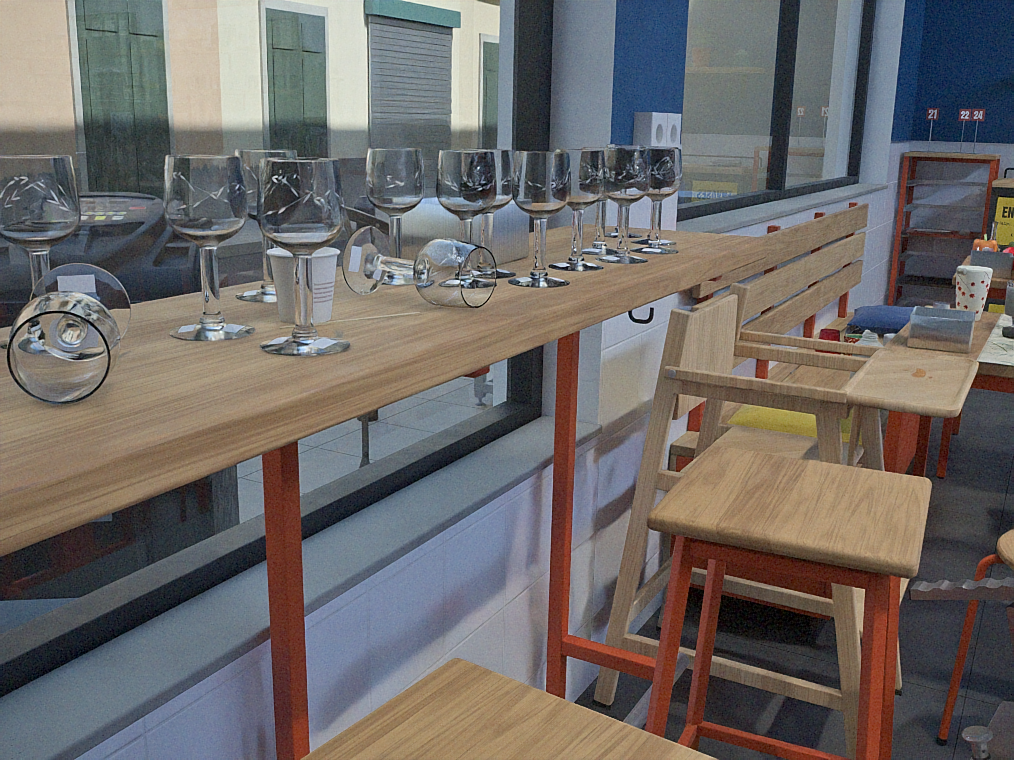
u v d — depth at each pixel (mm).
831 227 3586
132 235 2137
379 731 782
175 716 1105
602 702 2138
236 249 9836
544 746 768
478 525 1666
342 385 700
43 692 1055
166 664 1117
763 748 1567
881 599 1168
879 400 1704
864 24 4705
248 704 1212
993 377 2164
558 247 1457
